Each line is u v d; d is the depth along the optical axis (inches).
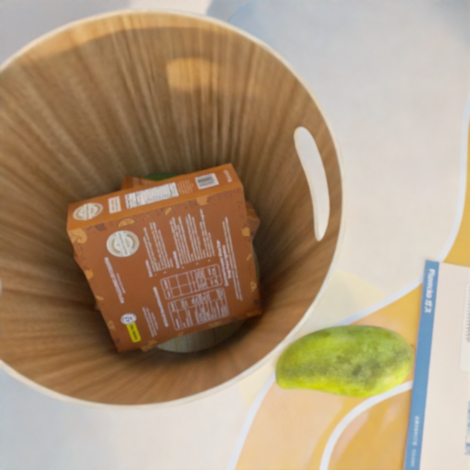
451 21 26.35
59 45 13.49
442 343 22.35
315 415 21.85
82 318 18.21
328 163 12.76
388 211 23.97
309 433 21.68
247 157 17.98
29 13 15.70
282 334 11.79
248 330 18.44
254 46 13.07
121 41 14.09
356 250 23.55
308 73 25.83
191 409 22.04
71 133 16.40
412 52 25.97
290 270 16.40
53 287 17.20
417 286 23.08
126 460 21.60
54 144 16.13
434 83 25.52
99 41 13.91
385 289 23.09
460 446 21.31
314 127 13.03
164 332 16.82
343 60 25.96
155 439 21.78
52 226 17.71
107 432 21.89
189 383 12.86
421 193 24.14
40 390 10.94
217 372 13.07
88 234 14.07
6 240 14.94
